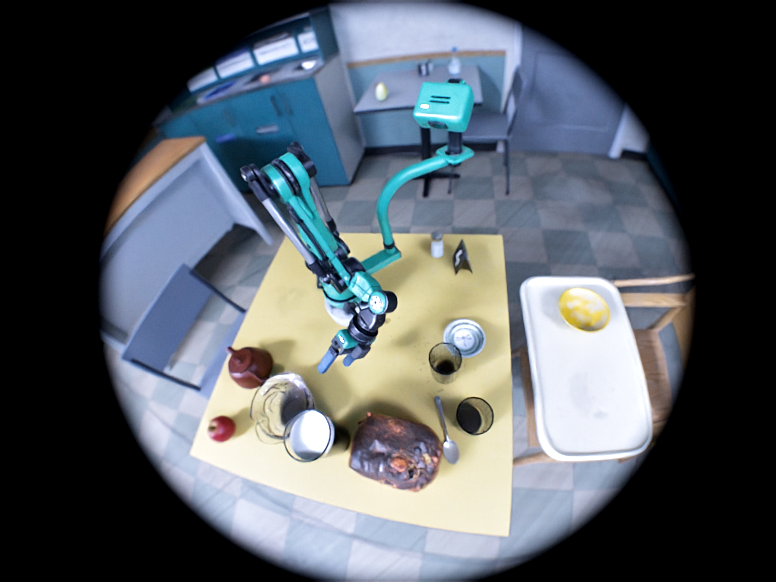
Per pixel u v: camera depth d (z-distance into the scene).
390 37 1.656
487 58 1.671
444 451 0.503
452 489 0.469
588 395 0.514
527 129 2.073
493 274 0.717
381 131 2.309
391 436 0.455
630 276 1.437
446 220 1.901
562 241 1.649
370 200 2.159
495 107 1.967
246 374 0.590
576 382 0.532
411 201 2.073
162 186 1.218
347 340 0.460
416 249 0.807
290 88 1.582
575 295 0.611
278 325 0.731
